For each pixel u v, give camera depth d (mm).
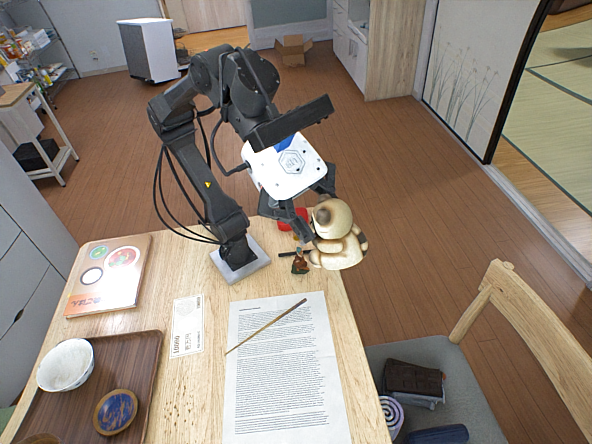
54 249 1681
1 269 1361
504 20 1869
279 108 3163
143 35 3426
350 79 3459
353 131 2751
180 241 1037
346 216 469
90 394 728
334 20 3607
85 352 768
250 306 849
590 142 2356
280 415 670
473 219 1949
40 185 2631
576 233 1808
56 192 2540
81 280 943
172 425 675
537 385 1307
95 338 810
